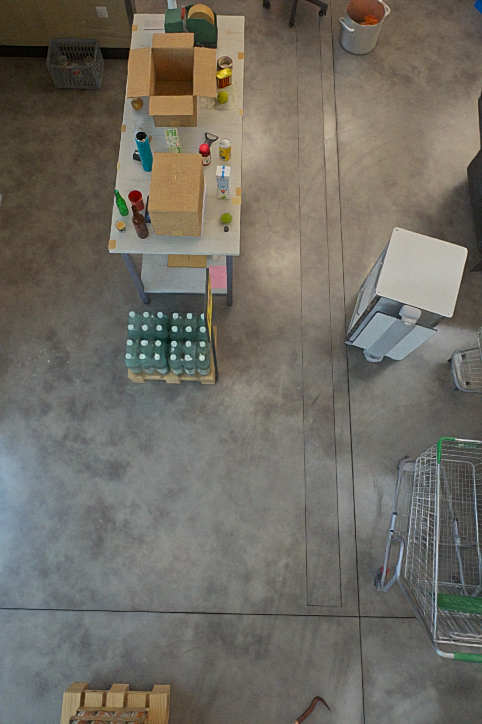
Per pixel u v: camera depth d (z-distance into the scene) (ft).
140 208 8.730
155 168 8.008
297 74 13.320
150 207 7.795
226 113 9.460
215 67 8.867
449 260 8.511
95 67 12.648
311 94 13.126
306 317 11.269
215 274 10.783
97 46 12.782
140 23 10.109
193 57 9.147
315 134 12.750
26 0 11.881
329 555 9.794
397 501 9.549
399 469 9.735
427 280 8.398
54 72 12.654
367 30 12.797
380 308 8.857
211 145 9.243
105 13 12.125
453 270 8.456
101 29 12.584
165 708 8.612
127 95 8.672
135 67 8.837
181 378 10.422
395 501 9.544
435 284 8.377
